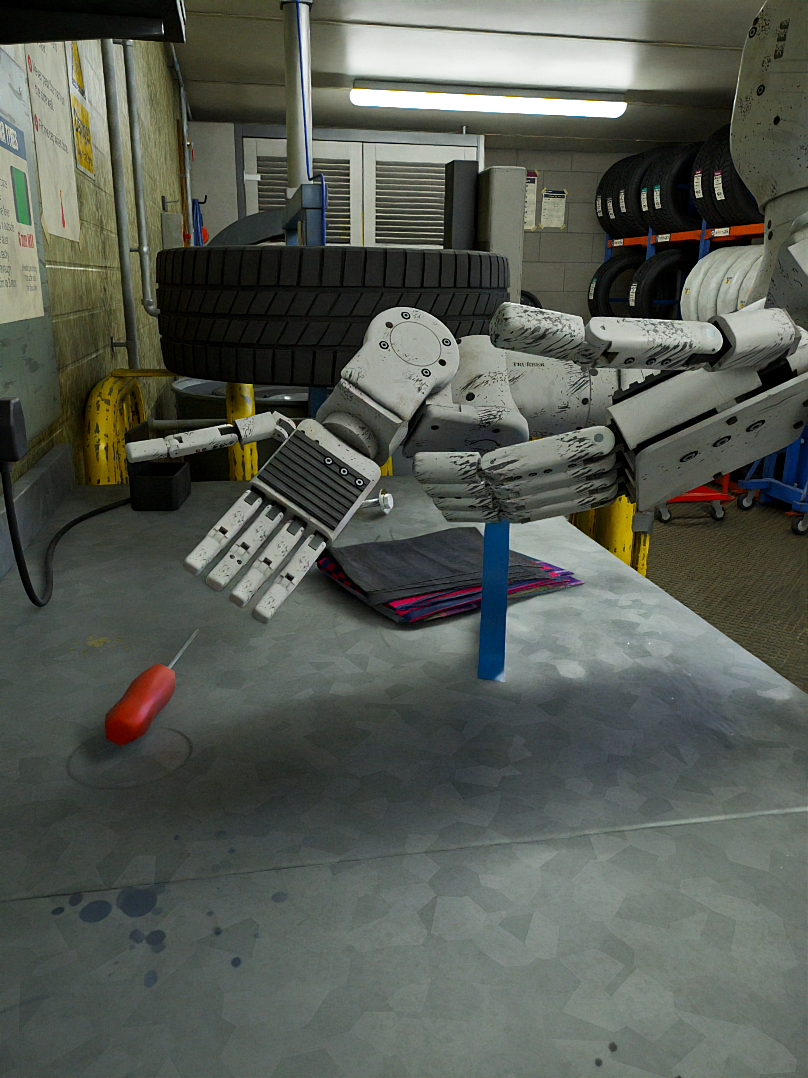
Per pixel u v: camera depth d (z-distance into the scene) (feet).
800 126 2.434
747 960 1.216
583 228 22.391
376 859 1.416
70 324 4.388
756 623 10.203
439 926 1.271
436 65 13.340
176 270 4.346
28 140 3.404
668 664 2.156
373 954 1.217
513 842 1.471
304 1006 1.129
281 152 17.474
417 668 2.117
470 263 4.316
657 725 1.857
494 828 1.499
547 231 22.239
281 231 12.222
